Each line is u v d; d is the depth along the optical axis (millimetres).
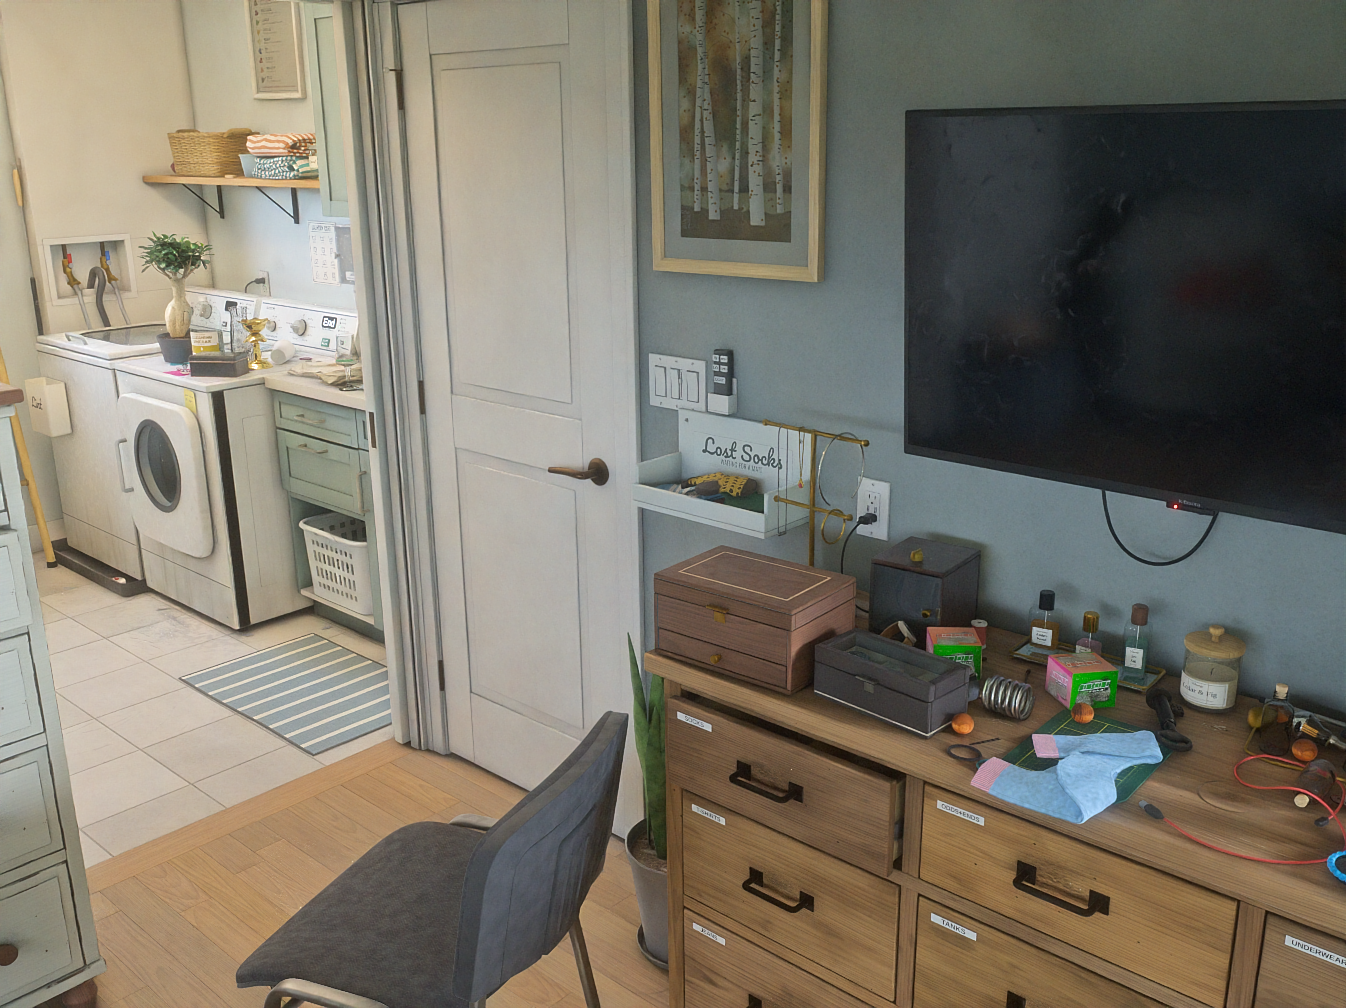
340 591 4351
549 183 2778
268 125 5078
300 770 3492
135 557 4876
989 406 1961
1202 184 1649
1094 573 2089
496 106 2841
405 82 3040
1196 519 1951
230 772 3486
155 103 5330
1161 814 1583
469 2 2823
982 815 1751
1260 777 1690
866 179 2220
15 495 2210
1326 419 1628
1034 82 1974
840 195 2264
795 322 2396
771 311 2429
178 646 4355
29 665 2282
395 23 3014
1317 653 1871
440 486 3311
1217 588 1953
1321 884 1451
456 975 1746
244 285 5487
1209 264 1672
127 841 3151
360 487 4085
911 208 1954
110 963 2686
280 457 4397
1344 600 1829
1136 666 1970
